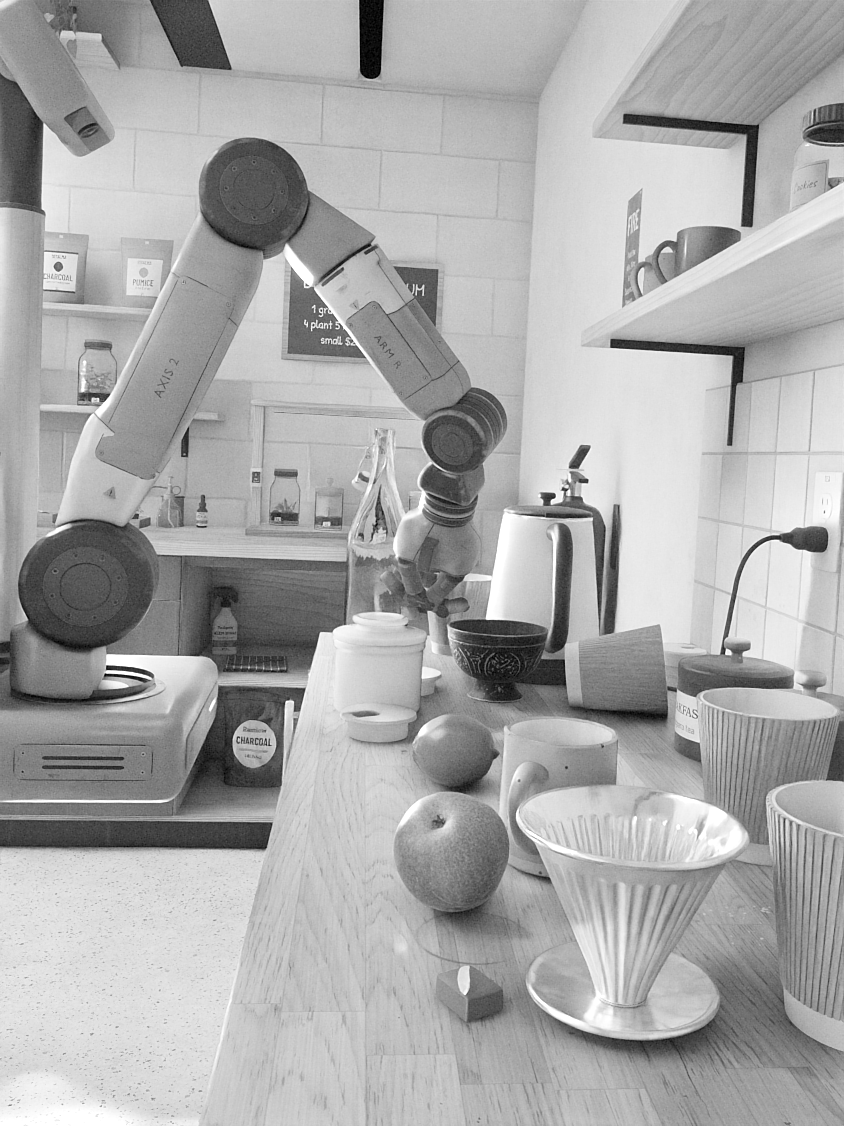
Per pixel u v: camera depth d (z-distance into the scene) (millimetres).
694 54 1269
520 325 3661
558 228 3129
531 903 667
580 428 2681
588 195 2710
